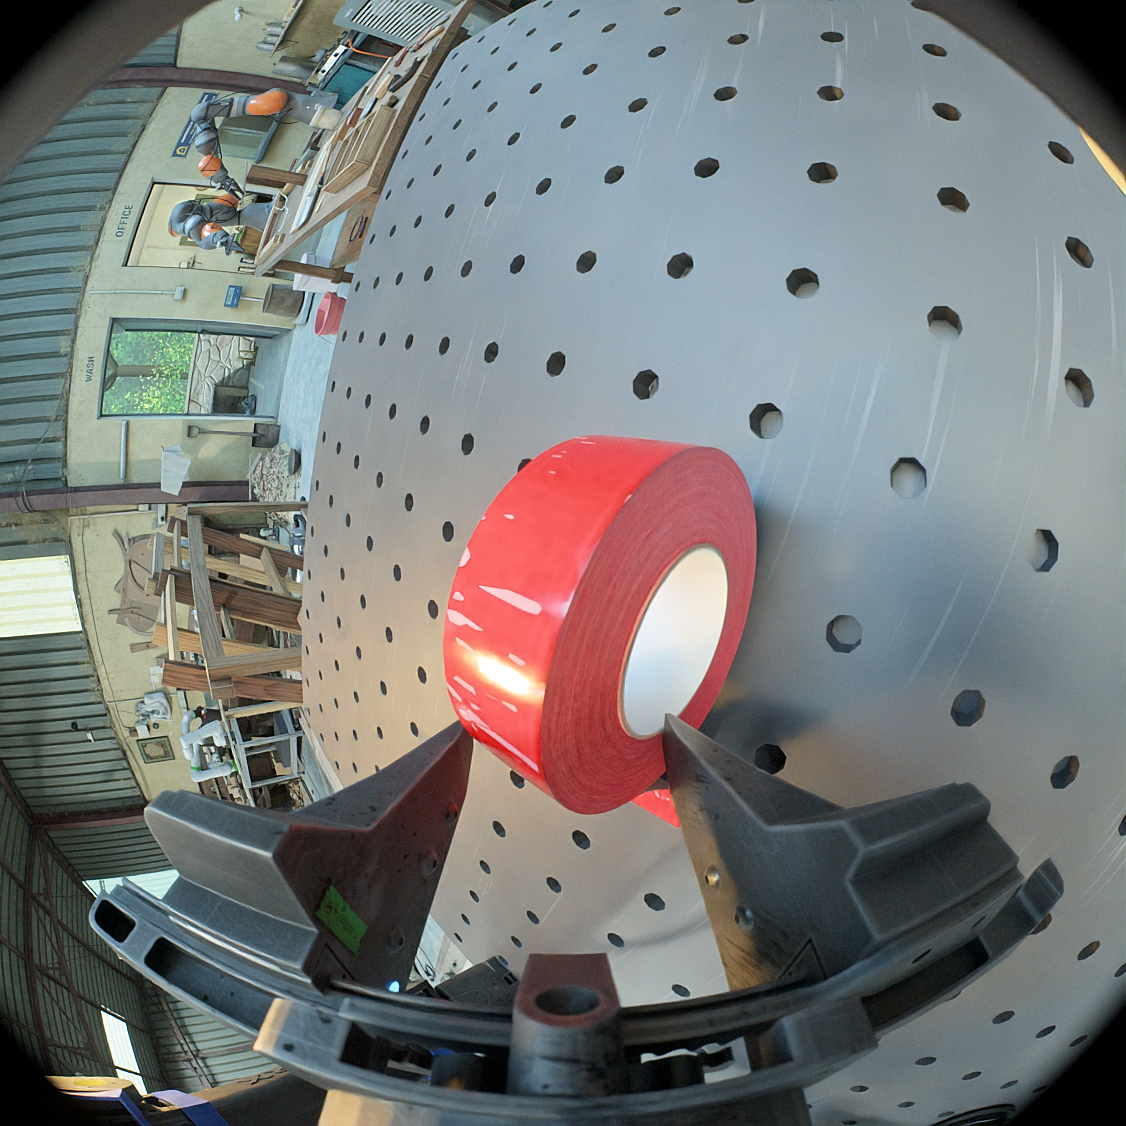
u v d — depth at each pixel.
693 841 0.088
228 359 5.615
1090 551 0.062
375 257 0.345
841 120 0.089
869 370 0.111
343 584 0.396
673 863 0.169
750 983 0.053
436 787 0.089
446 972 2.402
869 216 0.097
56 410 2.244
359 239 2.030
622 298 0.172
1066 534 0.069
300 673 3.402
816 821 0.050
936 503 0.101
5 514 2.056
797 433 0.131
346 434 0.378
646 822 0.179
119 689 3.611
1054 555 0.074
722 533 0.115
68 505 2.548
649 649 0.143
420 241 0.287
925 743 0.102
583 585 0.078
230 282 3.097
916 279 0.092
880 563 0.115
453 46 0.709
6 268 1.048
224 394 5.593
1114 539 0.054
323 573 0.437
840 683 0.125
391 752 0.356
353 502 0.368
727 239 0.136
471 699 0.094
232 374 5.780
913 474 0.114
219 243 1.551
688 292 0.152
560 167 0.188
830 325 0.117
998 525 0.086
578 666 0.082
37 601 2.596
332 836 0.052
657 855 0.175
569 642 0.079
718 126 0.125
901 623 0.110
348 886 0.053
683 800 0.096
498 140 0.222
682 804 0.096
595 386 0.186
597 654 0.086
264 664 1.092
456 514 0.260
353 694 0.404
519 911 0.252
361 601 0.370
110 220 1.776
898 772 0.108
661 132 0.144
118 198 1.700
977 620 0.092
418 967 3.069
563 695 0.081
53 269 1.577
